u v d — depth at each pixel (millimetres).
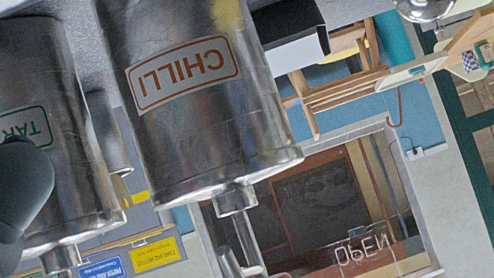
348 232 5182
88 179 517
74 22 580
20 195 218
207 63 489
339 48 2889
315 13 722
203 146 483
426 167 5156
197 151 483
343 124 5221
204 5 498
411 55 5014
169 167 492
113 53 515
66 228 492
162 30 491
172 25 491
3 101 497
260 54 523
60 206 496
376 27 5247
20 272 4820
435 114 5180
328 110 5237
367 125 5209
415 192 5171
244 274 431
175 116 487
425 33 5232
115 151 830
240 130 487
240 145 485
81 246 4782
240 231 529
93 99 830
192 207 5325
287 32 723
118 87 523
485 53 2715
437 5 818
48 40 529
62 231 490
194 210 5322
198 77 487
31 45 515
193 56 489
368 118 5212
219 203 524
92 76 768
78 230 496
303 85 2628
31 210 223
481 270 5071
